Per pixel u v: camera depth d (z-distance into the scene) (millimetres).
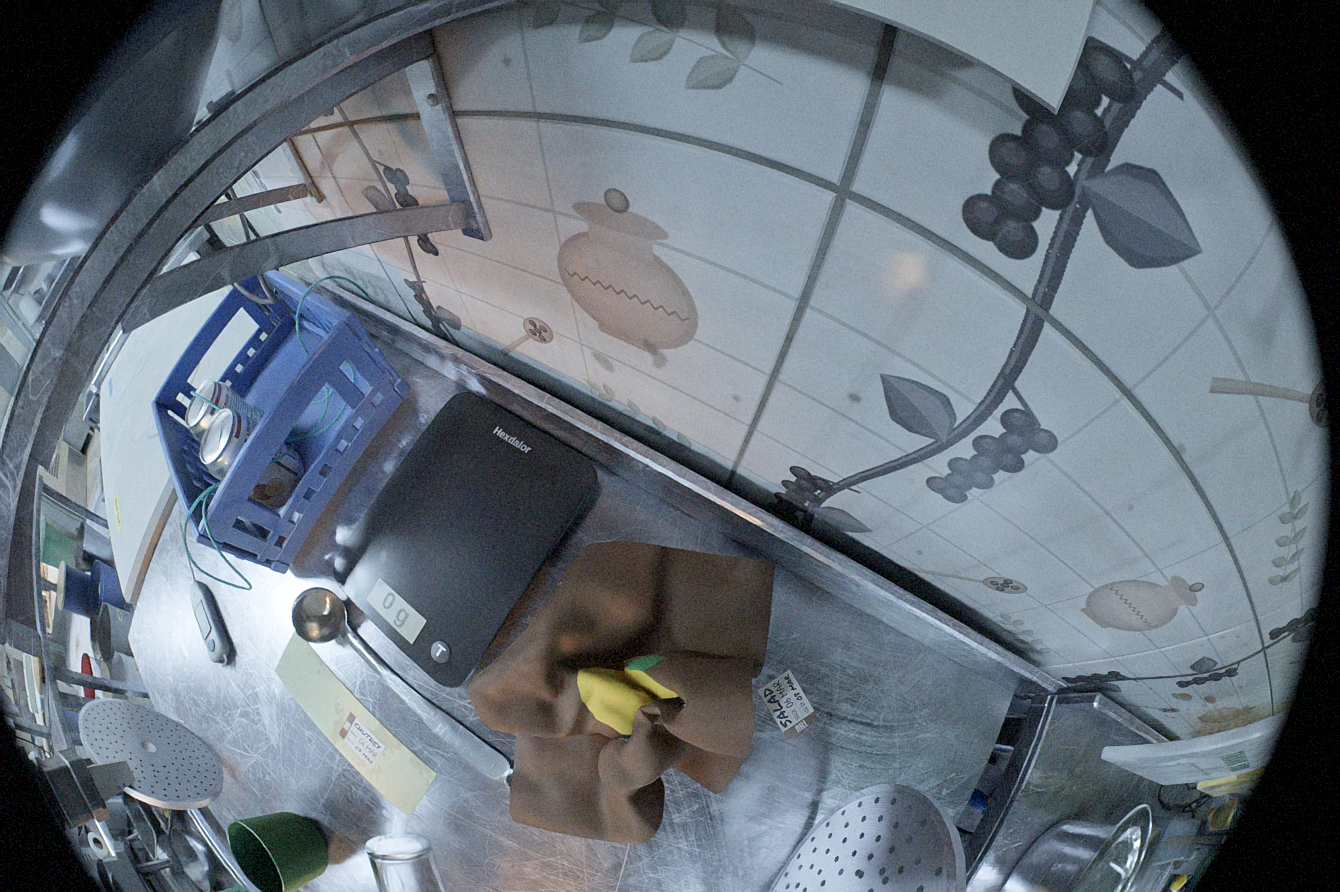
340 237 145
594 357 292
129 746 117
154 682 255
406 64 105
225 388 285
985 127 62
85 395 961
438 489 343
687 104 107
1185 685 113
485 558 321
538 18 90
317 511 337
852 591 292
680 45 87
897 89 69
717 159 123
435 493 342
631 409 330
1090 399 98
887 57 62
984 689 281
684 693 221
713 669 232
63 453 1029
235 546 259
